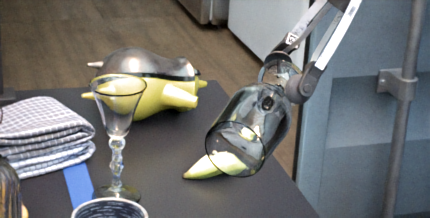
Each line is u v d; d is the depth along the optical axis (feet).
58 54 12.989
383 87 6.989
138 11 15.241
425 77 7.179
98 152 4.746
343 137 7.148
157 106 5.023
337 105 7.060
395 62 6.966
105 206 3.728
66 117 4.629
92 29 14.173
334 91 6.998
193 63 12.954
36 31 13.921
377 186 7.409
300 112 6.977
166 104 5.030
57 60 12.750
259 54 12.911
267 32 12.535
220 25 14.756
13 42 13.373
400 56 6.958
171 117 5.238
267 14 12.484
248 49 13.685
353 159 7.215
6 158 4.339
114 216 3.742
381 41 6.846
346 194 7.337
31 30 13.953
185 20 14.907
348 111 7.118
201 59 13.136
